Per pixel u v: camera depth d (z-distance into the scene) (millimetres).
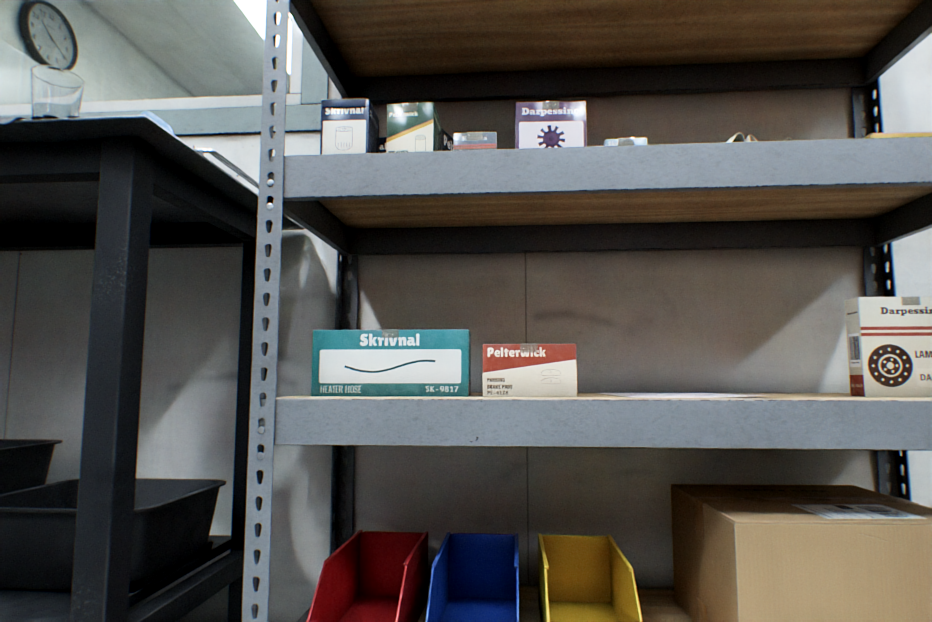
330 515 1229
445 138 1100
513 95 1310
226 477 1302
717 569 913
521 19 1125
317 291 1330
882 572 838
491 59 1266
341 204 1125
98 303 798
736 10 1098
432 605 917
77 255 1384
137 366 823
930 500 1187
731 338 1250
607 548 1110
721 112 1302
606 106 1323
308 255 1340
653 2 1074
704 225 1248
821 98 1288
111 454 775
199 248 1362
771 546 845
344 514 1274
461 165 883
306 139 1370
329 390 949
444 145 1094
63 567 887
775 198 1088
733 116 1299
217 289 1349
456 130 1344
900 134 940
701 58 1262
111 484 771
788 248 1260
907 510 917
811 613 835
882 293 1224
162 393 1333
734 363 1244
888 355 918
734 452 1225
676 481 1228
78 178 850
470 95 1318
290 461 1295
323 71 1376
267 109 912
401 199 1093
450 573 1126
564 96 1313
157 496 1135
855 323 938
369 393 946
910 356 915
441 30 1161
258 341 875
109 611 763
